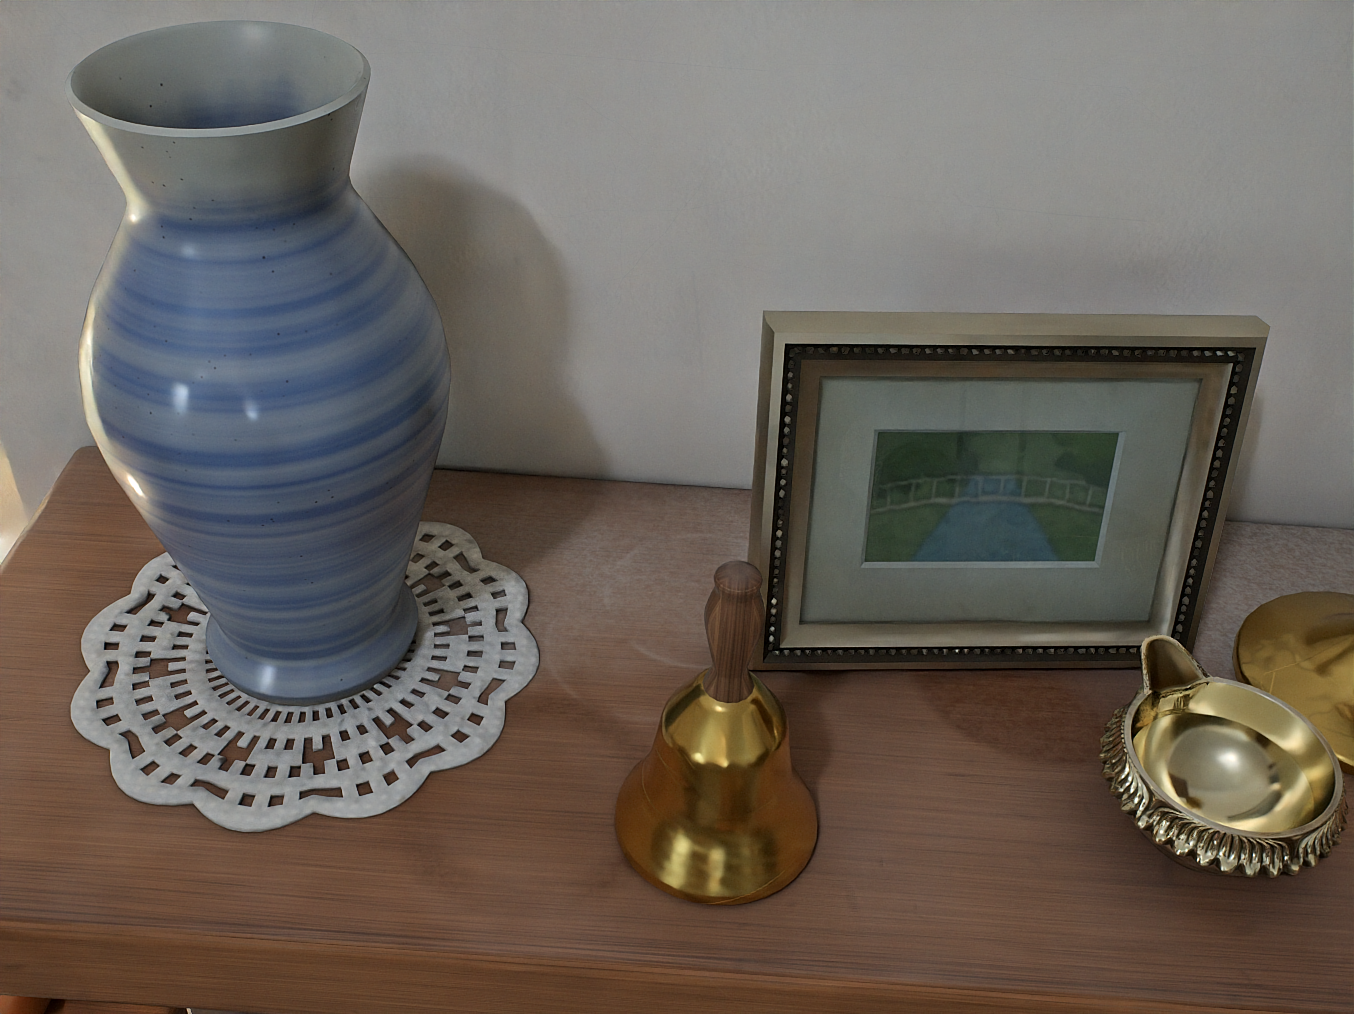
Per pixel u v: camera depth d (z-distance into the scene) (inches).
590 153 17.94
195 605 18.44
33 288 19.66
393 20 16.99
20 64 17.60
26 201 18.81
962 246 18.49
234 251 13.38
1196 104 17.11
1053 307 18.99
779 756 14.77
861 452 16.81
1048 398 16.63
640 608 18.88
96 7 17.09
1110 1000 14.60
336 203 13.90
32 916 14.79
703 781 14.60
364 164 18.21
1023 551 17.65
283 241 13.52
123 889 15.06
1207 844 14.83
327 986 15.10
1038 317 16.22
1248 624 18.81
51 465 21.67
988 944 14.99
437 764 16.54
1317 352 19.21
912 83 17.14
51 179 18.58
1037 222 18.21
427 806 16.11
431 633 18.25
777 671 18.06
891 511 17.27
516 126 17.76
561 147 17.91
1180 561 17.52
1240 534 20.68
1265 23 16.46
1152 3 16.38
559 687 17.67
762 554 17.02
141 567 19.09
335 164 13.50
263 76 14.60
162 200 13.04
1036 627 17.93
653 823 15.23
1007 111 17.30
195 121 14.57
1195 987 14.68
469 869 15.46
